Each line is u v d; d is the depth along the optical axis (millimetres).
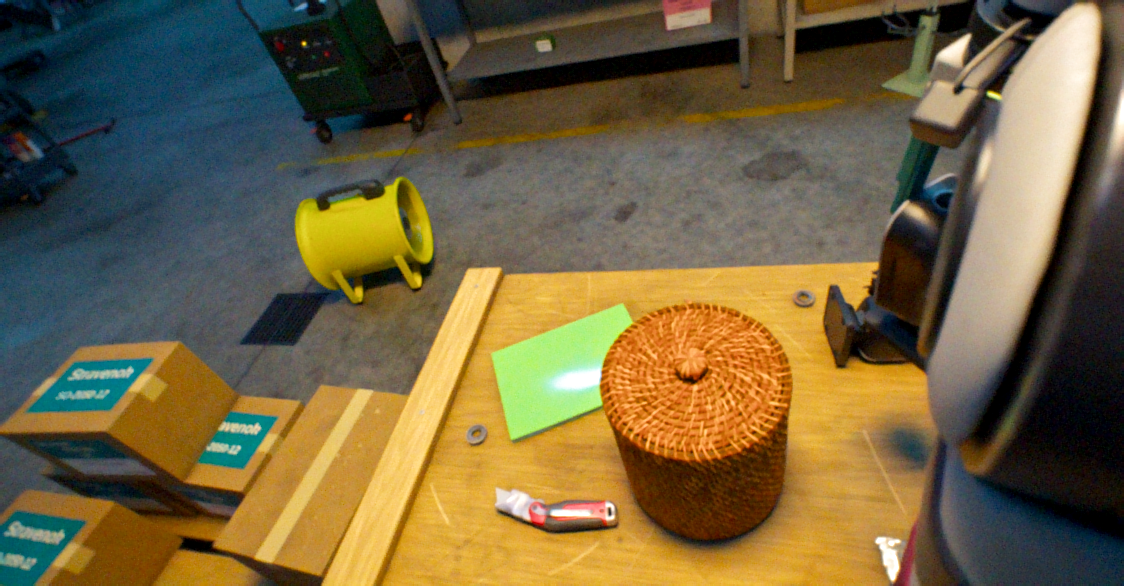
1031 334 62
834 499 618
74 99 6202
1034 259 59
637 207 2315
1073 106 59
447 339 929
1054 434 61
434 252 2436
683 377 537
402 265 2155
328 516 1169
